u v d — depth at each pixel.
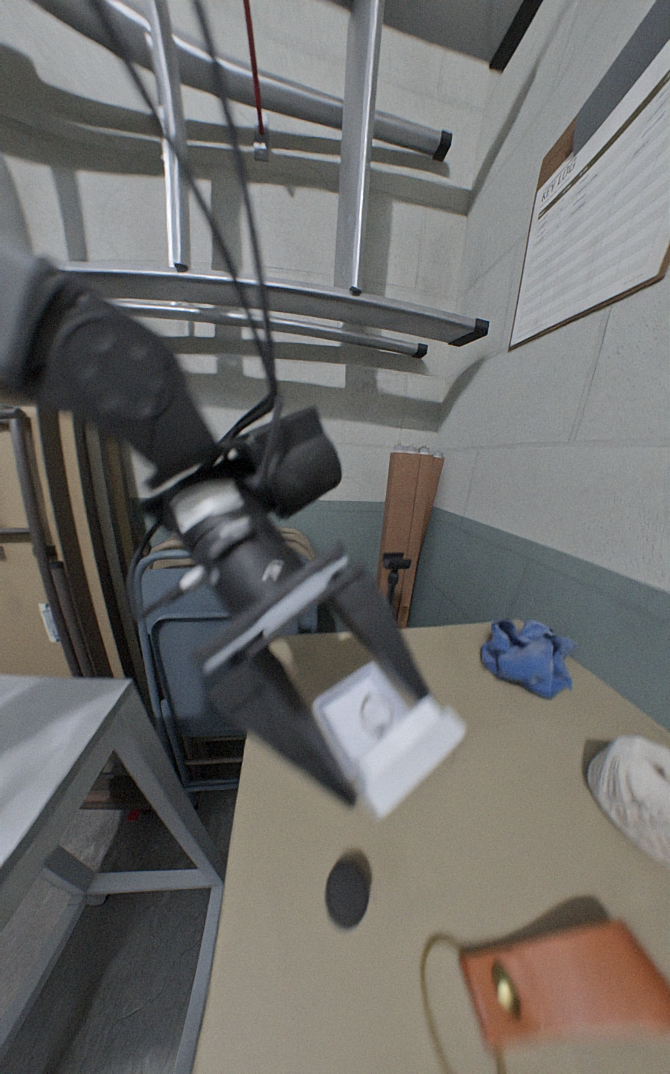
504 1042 0.086
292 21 0.359
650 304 0.227
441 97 0.411
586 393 0.304
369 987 0.096
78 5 0.306
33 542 0.438
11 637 0.506
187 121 0.381
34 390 0.082
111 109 0.365
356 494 0.720
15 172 0.375
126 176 0.397
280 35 0.362
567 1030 0.088
